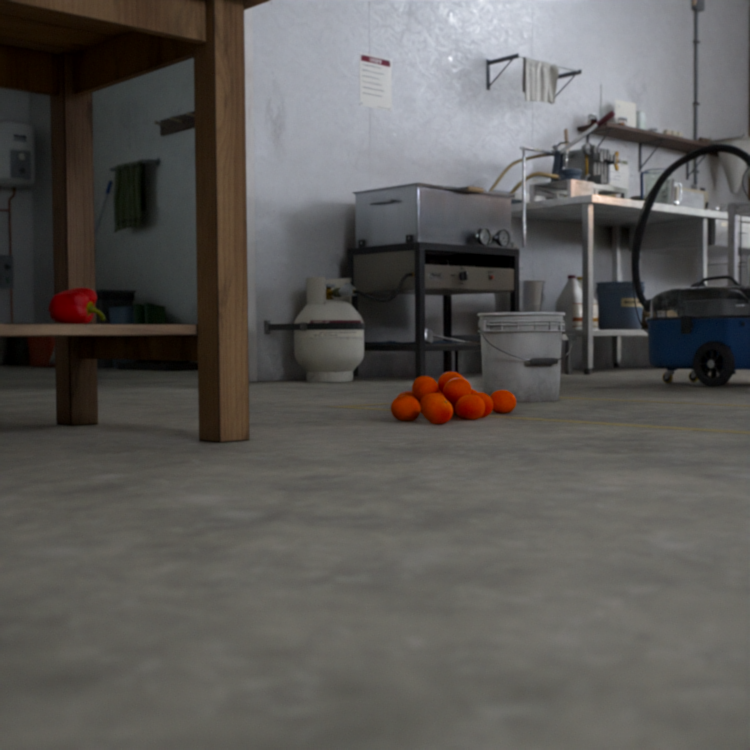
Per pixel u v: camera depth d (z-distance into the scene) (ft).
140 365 22.109
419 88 18.150
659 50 22.802
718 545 3.335
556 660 2.167
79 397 8.128
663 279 23.120
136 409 9.937
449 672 2.095
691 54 23.618
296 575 2.958
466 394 8.527
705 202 23.344
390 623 2.456
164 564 3.115
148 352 7.401
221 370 6.682
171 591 2.782
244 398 6.802
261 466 5.468
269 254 16.165
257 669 2.123
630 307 19.499
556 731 1.778
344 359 15.542
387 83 17.657
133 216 24.209
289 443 6.644
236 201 6.724
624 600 2.653
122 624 2.464
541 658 2.181
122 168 24.487
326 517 3.906
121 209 24.541
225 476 5.084
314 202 16.712
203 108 6.690
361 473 5.158
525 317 10.532
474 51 19.022
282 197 16.299
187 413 9.359
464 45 18.849
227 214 6.682
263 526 3.730
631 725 1.803
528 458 5.737
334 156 16.956
